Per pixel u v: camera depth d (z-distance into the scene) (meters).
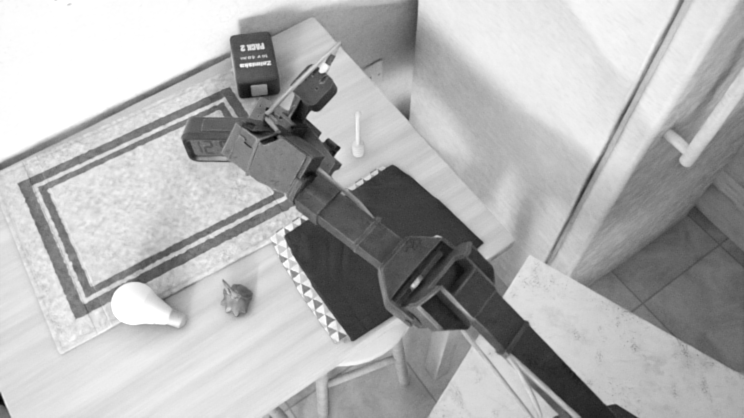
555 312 0.974
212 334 0.992
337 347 0.981
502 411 0.905
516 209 1.531
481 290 0.707
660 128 1.030
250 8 1.239
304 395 1.692
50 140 1.188
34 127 1.147
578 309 0.977
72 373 0.964
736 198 1.816
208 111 1.192
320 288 1.021
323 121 1.186
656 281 1.843
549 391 0.699
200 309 1.011
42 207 1.096
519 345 0.710
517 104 1.308
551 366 0.719
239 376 0.961
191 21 1.180
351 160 1.144
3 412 1.468
